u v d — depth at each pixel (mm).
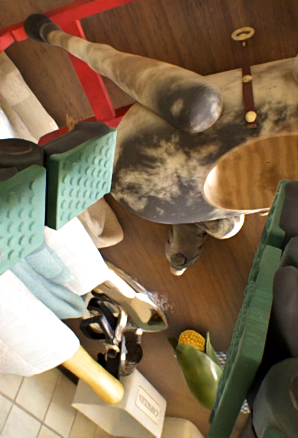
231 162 192
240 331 72
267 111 163
